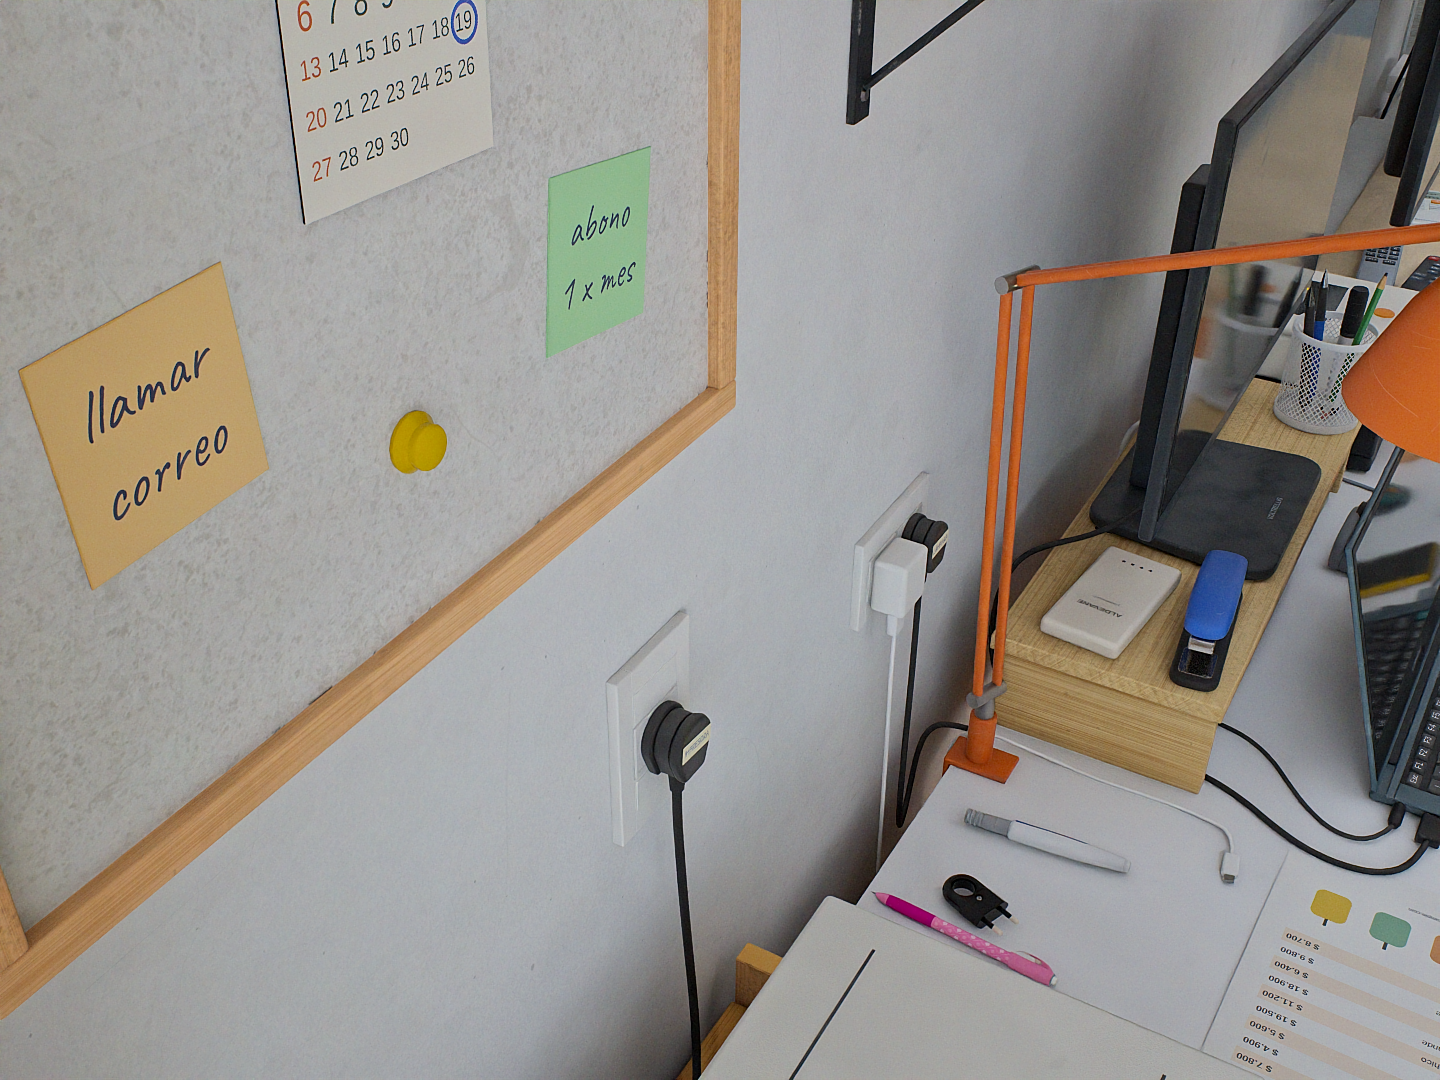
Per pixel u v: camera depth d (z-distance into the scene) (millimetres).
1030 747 1279
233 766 543
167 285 454
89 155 417
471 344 594
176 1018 569
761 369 853
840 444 991
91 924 492
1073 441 1551
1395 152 1972
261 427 506
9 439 421
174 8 428
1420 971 1080
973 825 1202
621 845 857
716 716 940
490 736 710
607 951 898
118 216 431
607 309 673
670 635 832
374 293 536
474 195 569
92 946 519
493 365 611
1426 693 1320
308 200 493
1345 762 1265
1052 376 1406
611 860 866
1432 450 763
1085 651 1228
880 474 1074
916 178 974
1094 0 1192
